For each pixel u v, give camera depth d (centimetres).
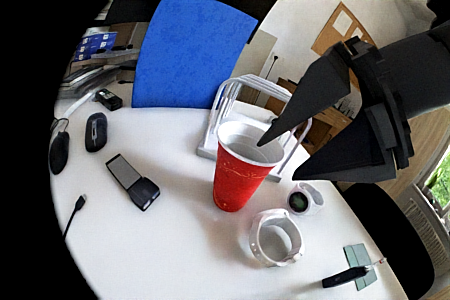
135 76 18.9
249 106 62.3
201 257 12.2
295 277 14.9
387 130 6.1
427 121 100.9
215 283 10.5
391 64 5.5
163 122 26.3
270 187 27.8
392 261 24.0
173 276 8.6
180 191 17.5
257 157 20.2
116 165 12.0
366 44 5.8
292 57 122.3
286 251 18.0
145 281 5.9
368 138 9.7
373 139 9.4
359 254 21.7
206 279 10.4
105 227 6.3
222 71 35.8
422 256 17.7
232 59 34.9
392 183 136.2
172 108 32.3
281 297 11.8
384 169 7.7
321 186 36.9
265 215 17.2
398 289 14.7
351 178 9.6
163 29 16.2
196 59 28.1
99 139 10.7
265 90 20.0
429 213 106.9
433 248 77.2
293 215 24.6
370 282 16.1
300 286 13.9
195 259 11.7
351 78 160.7
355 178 9.4
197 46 25.6
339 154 10.9
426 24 64.9
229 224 17.8
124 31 32.8
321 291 13.8
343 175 9.7
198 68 30.4
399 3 69.8
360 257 21.1
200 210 17.1
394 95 5.5
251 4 51.4
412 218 128.0
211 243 14.3
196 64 29.2
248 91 124.8
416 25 88.8
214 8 19.8
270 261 13.6
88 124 8.6
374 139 9.4
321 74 5.6
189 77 30.4
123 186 11.2
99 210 6.8
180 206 15.8
